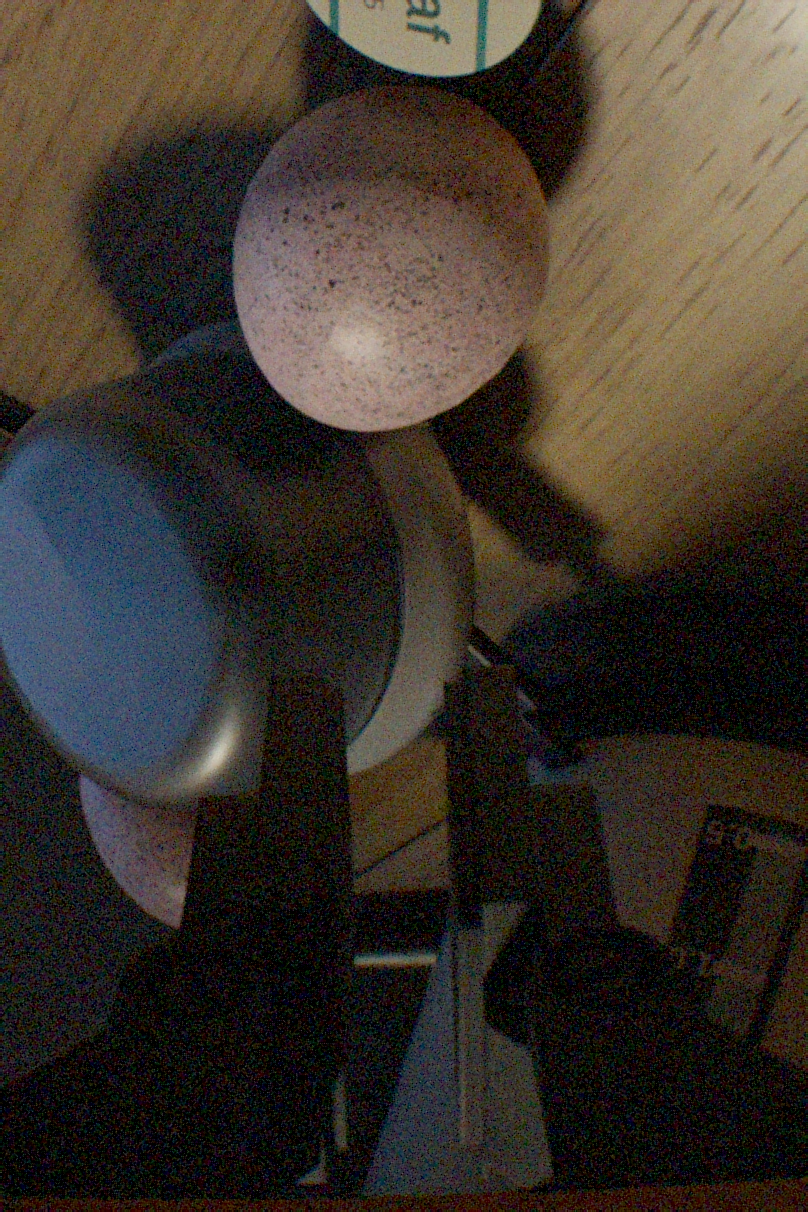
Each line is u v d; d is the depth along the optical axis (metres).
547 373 0.378
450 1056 0.373
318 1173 0.149
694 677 0.402
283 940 0.140
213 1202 0.105
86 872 1.163
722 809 0.368
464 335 0.309
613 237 0.343
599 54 0.315
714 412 0.362
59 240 0.425
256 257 0.320
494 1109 0.136
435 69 0.298
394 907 0.463
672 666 0.391
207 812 0.166
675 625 0.398
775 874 0.355
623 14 0.306
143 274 0.419
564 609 0.432
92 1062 0.135
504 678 0.167
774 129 0.307
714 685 0.394
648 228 0.337
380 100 0.312
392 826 0.549
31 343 0.460
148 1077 0.125
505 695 0.165
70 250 0.426
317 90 0.354
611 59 0.314
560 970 0.134
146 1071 0.126
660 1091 0.117
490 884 0.138
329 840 0.149
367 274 0.303
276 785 0.155
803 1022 0.336
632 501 0.393
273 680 0.172
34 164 0.410
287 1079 0.136
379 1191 0.366
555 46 0.319
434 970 0.414
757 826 0.363
